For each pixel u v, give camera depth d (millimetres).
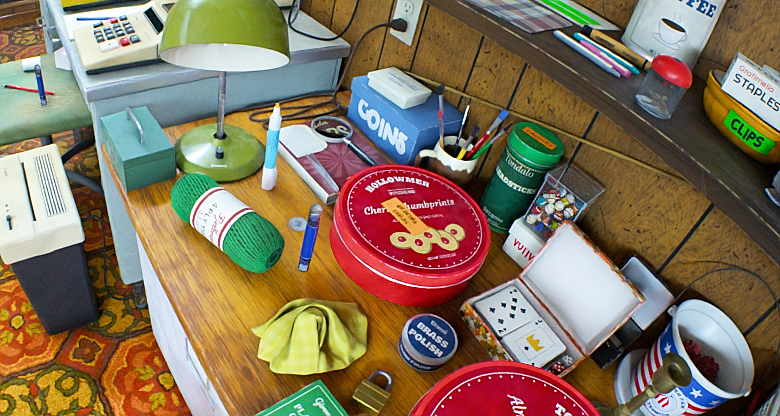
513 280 700
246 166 834
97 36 900
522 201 766
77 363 1201
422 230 694
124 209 1083
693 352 525
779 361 466
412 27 960
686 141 334
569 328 639
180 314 624
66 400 1119
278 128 738
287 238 747
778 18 383
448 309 683
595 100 381
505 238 811
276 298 662
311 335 574
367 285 684
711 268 557
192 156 828
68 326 1253
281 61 590
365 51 1121
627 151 644
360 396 549
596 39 474
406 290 657
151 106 943
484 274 742
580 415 420
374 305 674
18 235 968
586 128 698
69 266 1104
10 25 2618
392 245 665
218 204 674
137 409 1139
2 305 1285
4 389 1103
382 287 669
